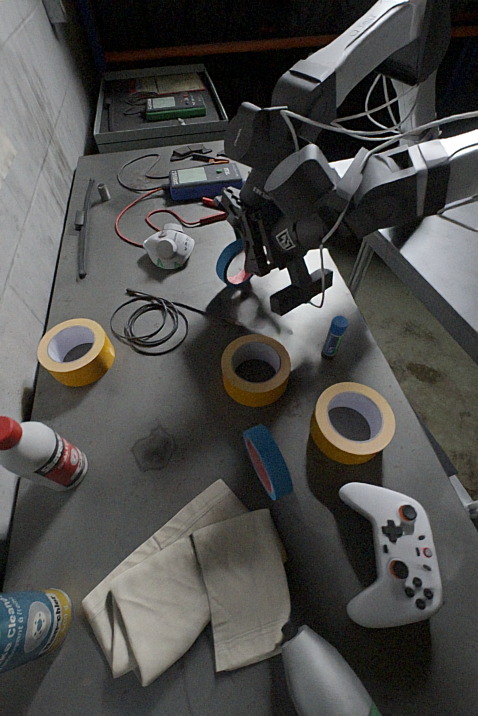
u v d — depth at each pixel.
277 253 0.493
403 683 0.343
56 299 0.672
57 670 0.354
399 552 0.371
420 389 1.544
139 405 0.534
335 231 0.404
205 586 0.377
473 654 0.355
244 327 0.621
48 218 0.771
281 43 1.609
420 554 0.369
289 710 0.334
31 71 0.810
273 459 0.386
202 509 0.438
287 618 0.360
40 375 0.570
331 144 1.938
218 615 0.366
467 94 2.329
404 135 0.343
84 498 0.455
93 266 0.728
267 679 0.348
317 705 0.291
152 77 1.444
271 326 0.621
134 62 3.259
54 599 0.361
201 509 0.438
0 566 0.429
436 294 0.656
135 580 0.382
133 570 0.390
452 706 0.332
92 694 0.343
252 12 1.438
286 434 0.502
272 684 0.345
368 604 0.351
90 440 0.502
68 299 0.672
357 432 0.501
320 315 0.635
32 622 0.309
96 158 1.013
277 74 1.943
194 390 0.547
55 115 0.934
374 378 0.554
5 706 0.338
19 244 0.620
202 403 0.534
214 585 0.377
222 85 1.825
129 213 0.840
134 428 0.512
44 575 0.404
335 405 0.517
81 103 1.243
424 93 0.584
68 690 0.345
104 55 1.514
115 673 0.335
